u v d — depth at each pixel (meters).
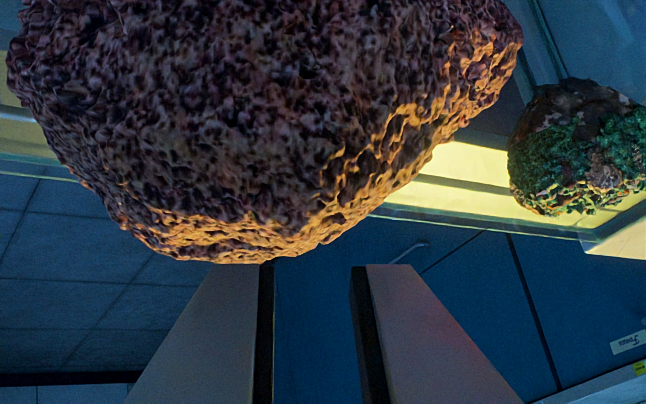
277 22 0.124
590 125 0.230
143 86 0.128
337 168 0.129
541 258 1.480
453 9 0.155
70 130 0.138
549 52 0.414
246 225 0.136
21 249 2.274
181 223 0.140
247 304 0.088
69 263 2.418
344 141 0.128
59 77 0.134
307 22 0.128
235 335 0.081
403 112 0.139
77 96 0.133
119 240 2.341
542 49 0.414
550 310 1.449
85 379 3.408
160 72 0.126
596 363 1.353
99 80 0.130
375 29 0.129
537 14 0.431
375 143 0.135
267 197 0.130
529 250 1.507
